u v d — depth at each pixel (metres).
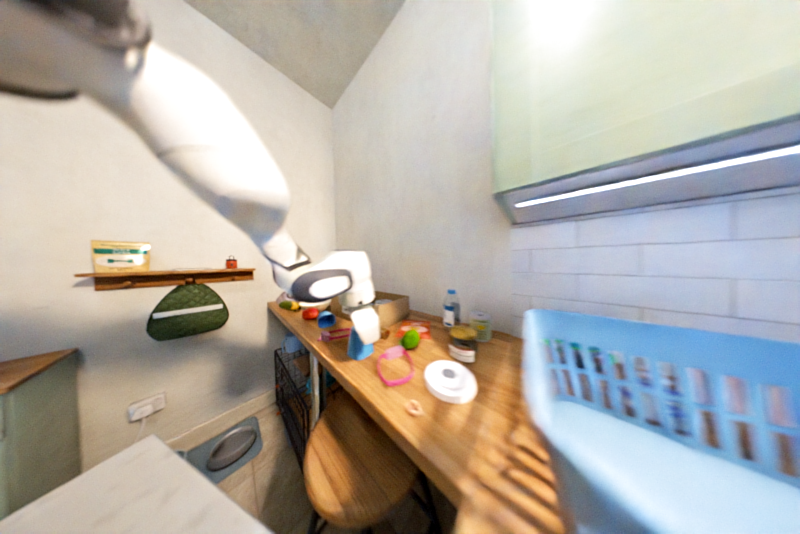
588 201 0.323
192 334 0.752
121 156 0.661
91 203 0.615
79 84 0.126
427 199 0.740
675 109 0.166
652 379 0.229
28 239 0.538
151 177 0.713
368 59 1.005
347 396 0.506
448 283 0.681
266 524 0.548
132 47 0.114
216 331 0.854
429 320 0.664
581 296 0.419
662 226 0.339
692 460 0.192
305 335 0.543
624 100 0.191
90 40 0.109
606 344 0.259
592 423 0.237
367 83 1.018
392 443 0.374
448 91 0.658
